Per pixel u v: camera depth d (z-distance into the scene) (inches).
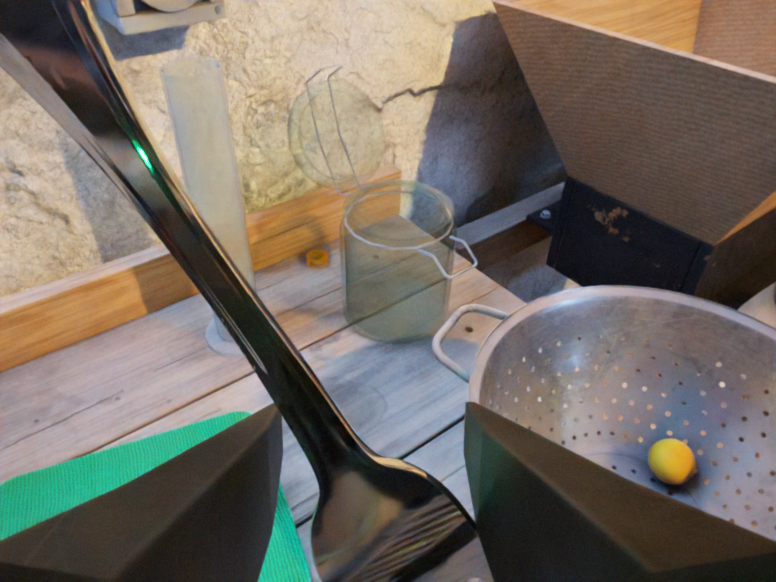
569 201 30.17
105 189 21.12
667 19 31.31
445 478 17.59
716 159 21.64
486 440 3.50
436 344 14.99
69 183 20.30
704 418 16.89
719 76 19.15
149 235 23.08
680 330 16.81
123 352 21.48
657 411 17.46
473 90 29.69
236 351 21.58
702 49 32.72
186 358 21.28
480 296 24.17
